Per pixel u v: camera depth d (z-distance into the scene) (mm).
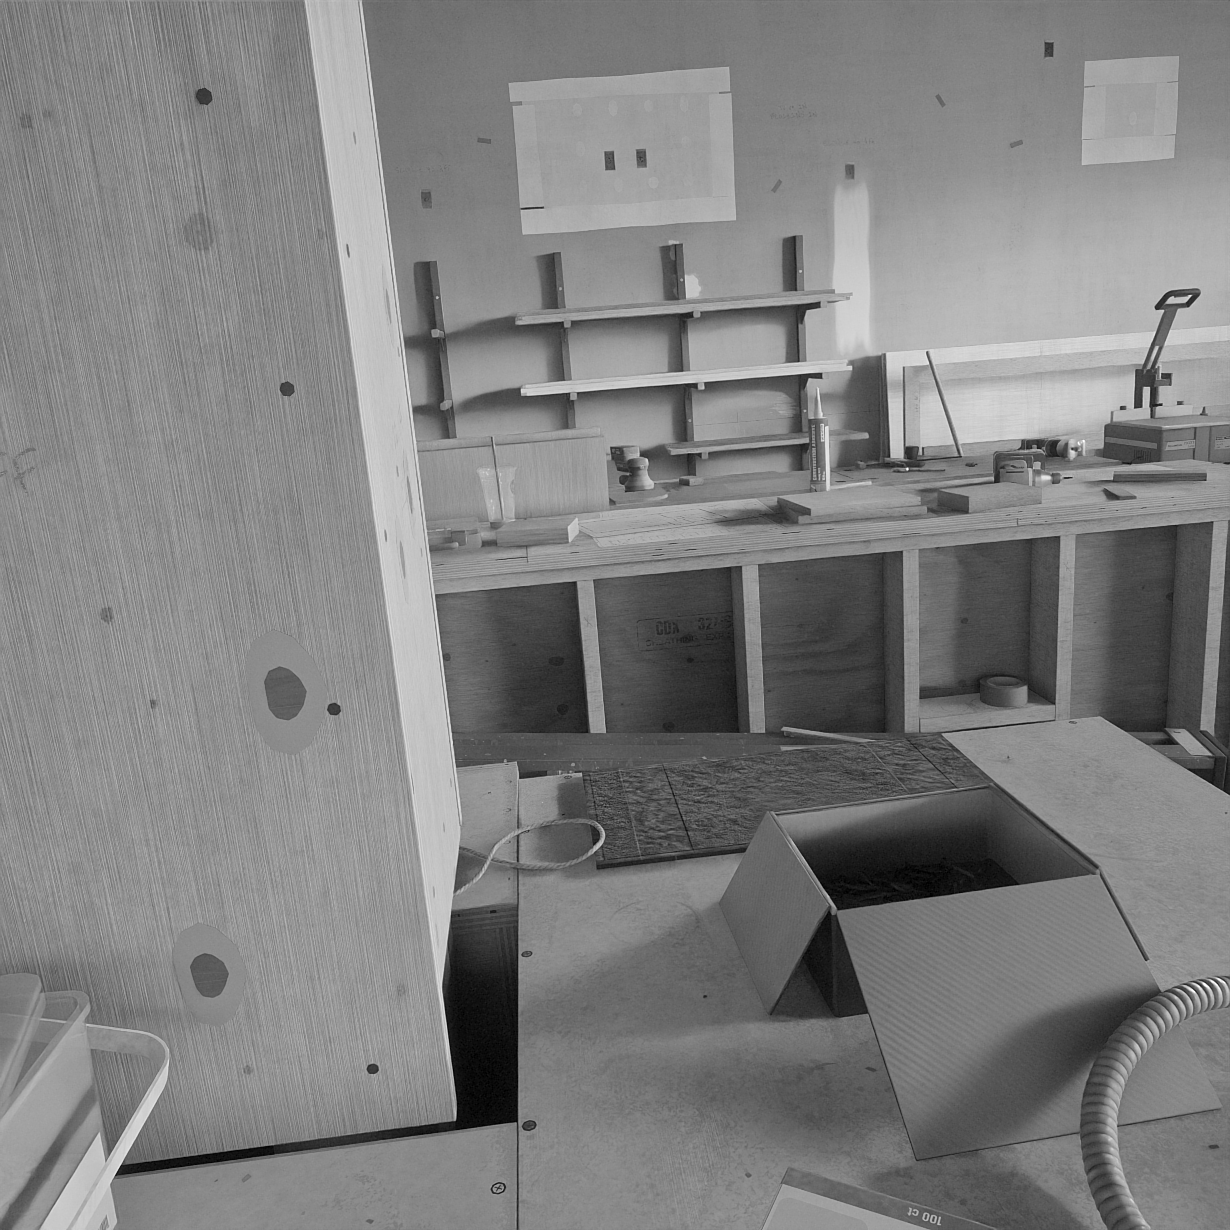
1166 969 639
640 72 5747
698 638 2543
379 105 5658
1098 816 842
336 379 460
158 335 449
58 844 498
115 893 506
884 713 2638
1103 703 2692
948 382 6184
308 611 483
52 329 444
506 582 2321
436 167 5759
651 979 669
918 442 5935
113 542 467
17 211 432
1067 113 6021
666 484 4332
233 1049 533
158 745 491
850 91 5877
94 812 496
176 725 490
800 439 5835
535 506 2810
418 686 582
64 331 445
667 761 2206
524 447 2746
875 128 5937
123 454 459
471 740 2276
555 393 5716
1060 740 999
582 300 6002
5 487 457
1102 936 586
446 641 2483
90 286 441
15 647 474
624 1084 575
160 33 422
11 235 434
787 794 916
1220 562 2481
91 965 514
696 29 5723
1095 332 6341
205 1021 527
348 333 456
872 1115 538
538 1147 534
